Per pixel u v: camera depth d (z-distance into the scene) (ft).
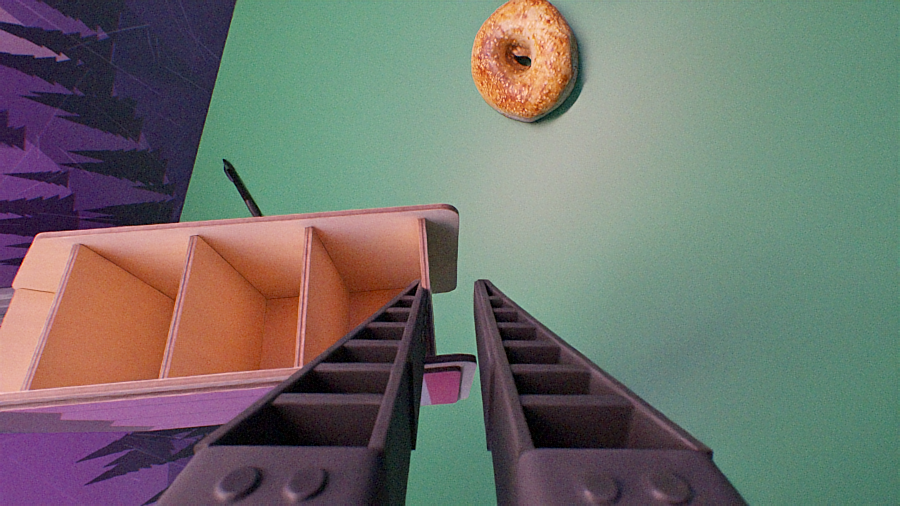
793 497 0.950
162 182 2.124
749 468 0.989
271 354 0.568
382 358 0.273
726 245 0.953
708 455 0.165
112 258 0.467
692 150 0.964
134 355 0.497
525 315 0.324
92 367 0.436
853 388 0.867
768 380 0.945
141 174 2.022
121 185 1.992
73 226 1.966
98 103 1.705
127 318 0.491
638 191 1.037
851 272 0.844
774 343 0.929
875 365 0.844
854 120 0.812
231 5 1.800
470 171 1.288
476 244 1.313
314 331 0.419
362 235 0.468
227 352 0.479
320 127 1.624
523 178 1.197
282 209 1.824
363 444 0.211
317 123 1.630
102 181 1.920
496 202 1.255
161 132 1.955
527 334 0.304
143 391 0.361
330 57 1.544
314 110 1.629
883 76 0.783
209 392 0.365
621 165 1.051
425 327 0.372
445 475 1.517
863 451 0.872
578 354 0.253
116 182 1.966
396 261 0.533
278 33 1.681
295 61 1.649
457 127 1.292
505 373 0.229
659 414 0.189
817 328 0.885
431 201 1.384
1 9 1.351
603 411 0.201
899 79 0.772
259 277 0.541
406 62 1.363
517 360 0.272
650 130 1.005
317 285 0.443
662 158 0.999
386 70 1.411
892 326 0.822
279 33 1.678
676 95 0.966
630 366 1.106
